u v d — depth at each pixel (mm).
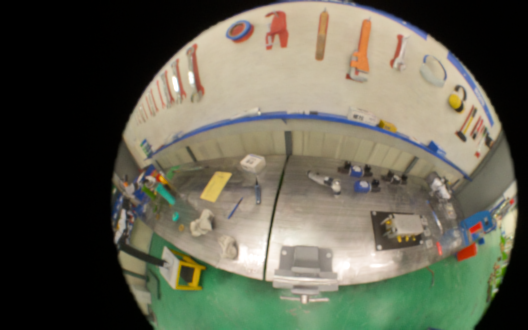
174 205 479
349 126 550
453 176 705
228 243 413
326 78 341
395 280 1067
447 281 922
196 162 699
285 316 844
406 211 597
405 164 765
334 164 730
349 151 748
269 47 187
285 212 542
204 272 917
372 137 586
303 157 742
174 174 623
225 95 348
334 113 495
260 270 403
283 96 418
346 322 831
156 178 496
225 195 560
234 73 259
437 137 446
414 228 446
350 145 707
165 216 423
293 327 782
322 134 656
